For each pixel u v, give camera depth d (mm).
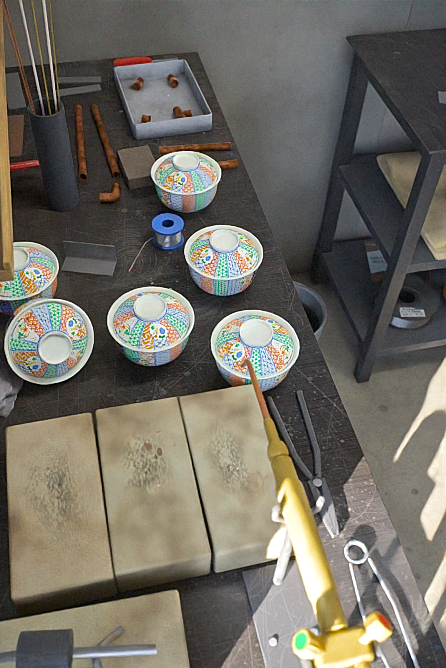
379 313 1867
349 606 799
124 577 762
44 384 991
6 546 831
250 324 959
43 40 1583
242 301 1113
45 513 794
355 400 2081
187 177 1186
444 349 2226
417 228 1627
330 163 2070
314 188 2134
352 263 2247
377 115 1972
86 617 720
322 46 1761
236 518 798
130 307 979
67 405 968
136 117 1448
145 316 962
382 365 2173
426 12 1755
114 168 1310
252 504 811
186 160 1206
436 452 1971
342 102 1909
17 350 927
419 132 1453
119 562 759
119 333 968
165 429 875
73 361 968
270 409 970
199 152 1378
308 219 2233
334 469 916
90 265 1150
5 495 875
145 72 1539
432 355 2208
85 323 980
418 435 2006
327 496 879
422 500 1870
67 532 780
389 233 1809
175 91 1521
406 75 1609
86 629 712
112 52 1643
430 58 1667
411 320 2020
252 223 1241
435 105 1526
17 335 922
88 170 1327
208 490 821
